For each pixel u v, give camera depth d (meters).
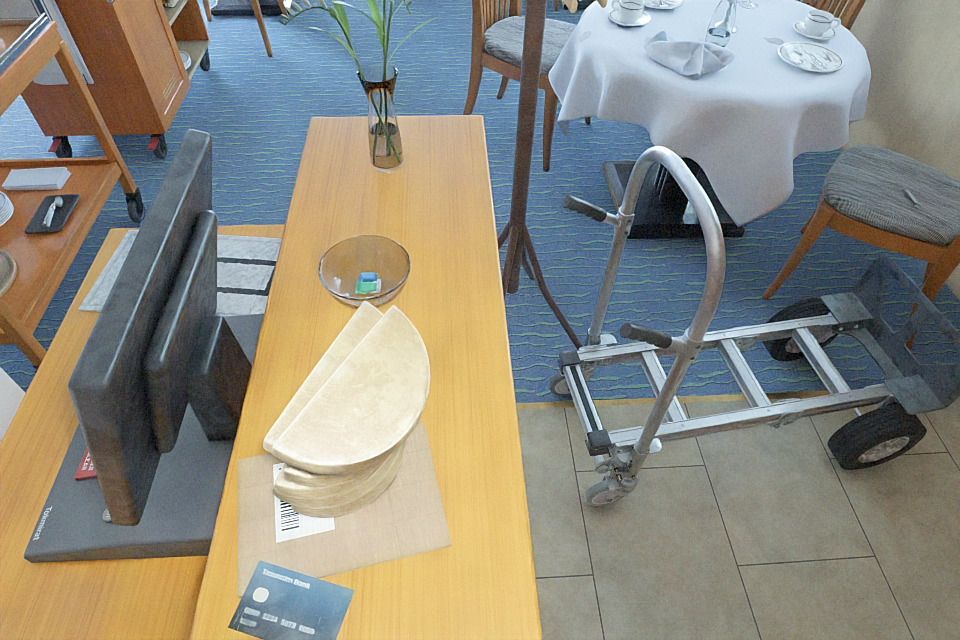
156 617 0.663
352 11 3.880
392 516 0.530
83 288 0.987
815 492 1.765
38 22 1.857
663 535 1.670
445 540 0.517
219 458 0.731
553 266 2.365
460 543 0.519
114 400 0.465
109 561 0.702
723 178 1.981
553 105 2.553
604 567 1.609
